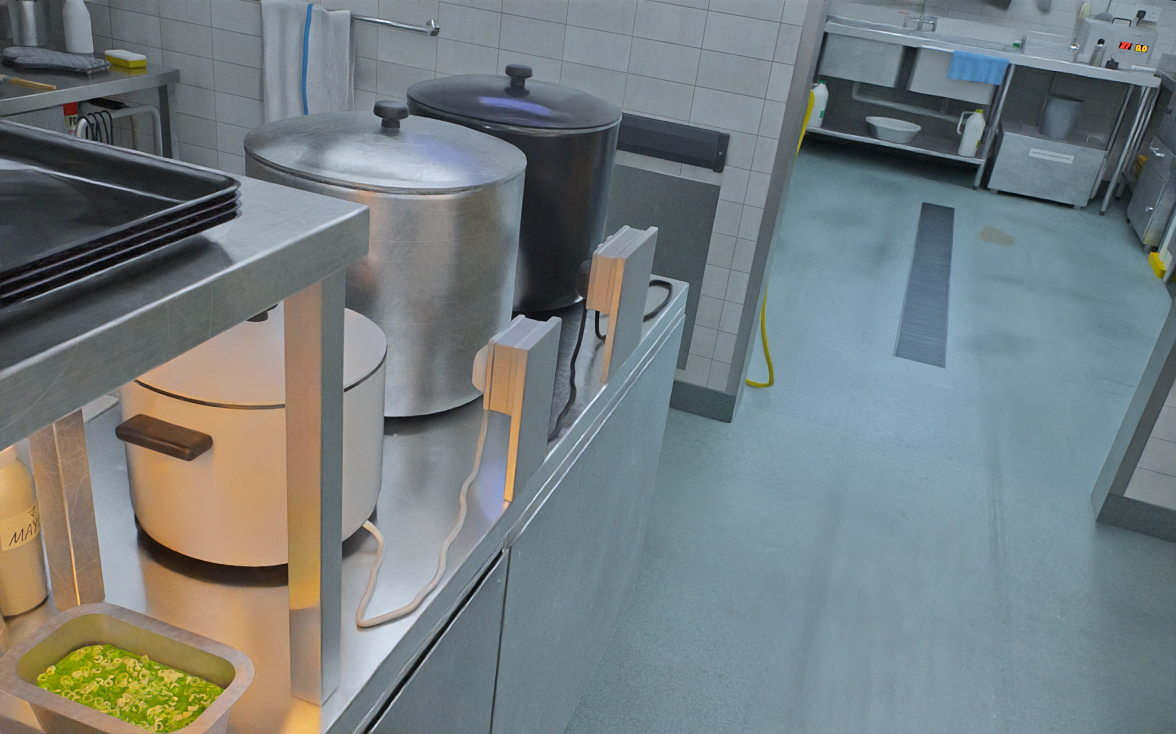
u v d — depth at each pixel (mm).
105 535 980
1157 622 2538
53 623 776
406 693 940
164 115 3131
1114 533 2899
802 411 3344
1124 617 2539
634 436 1685
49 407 433
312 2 3080
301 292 657
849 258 4898
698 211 2952
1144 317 4670
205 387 866
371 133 1188
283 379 887
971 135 6425
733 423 3204
